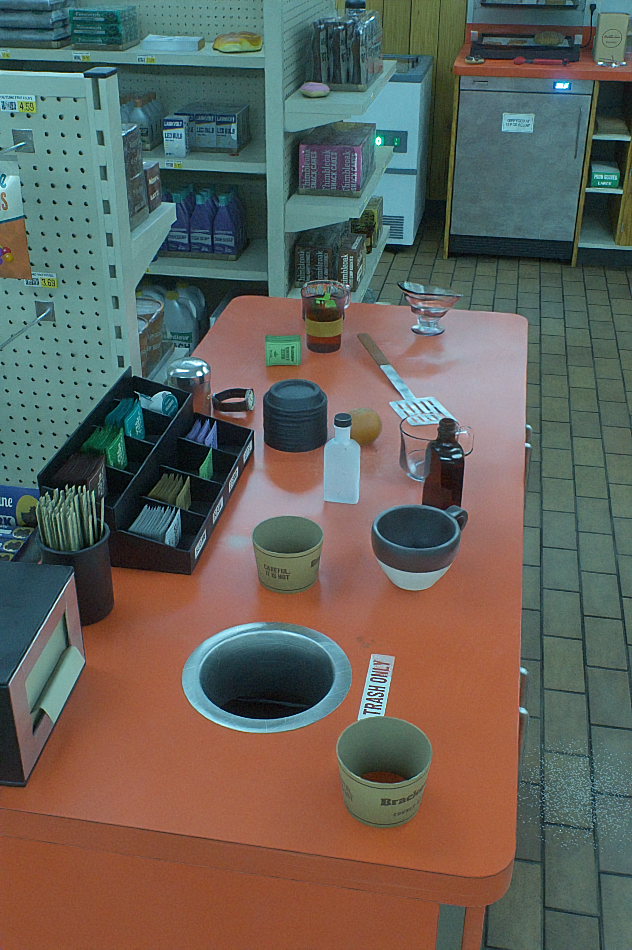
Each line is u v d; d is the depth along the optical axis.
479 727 1.077
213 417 1.584
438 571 1.251
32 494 1.767
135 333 1.742
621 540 2.997
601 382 3.944
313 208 3.222
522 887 1.960
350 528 1.407
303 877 0.954
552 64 4.754
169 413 1.522
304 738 1.062
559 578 2.831
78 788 1.001
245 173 3.638
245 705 1.337
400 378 1.809
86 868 1.033
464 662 1.167
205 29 3.431
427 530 1.319
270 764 1.030
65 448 1.350
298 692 1.243
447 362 1.895
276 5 2.942
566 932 1.876
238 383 1.809
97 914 1.065
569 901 1.933
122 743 1.054
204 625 1.221
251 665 1.228
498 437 1.640
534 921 1.896
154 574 1.310
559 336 4.341
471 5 5.303
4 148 1.604
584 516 3.109
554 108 4.794
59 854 1.030
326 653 1.177
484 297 4.742
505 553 1.357
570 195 4.967
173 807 0.981
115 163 1.583
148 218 1.860
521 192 5.000
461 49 5.219
